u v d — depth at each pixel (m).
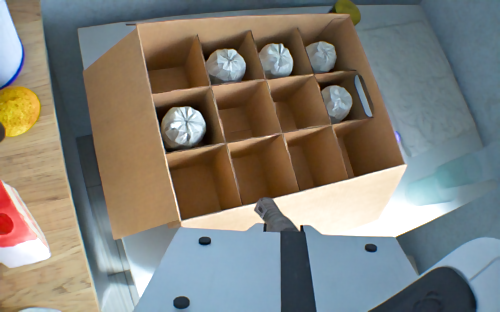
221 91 0.682
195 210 0.706
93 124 0.655
